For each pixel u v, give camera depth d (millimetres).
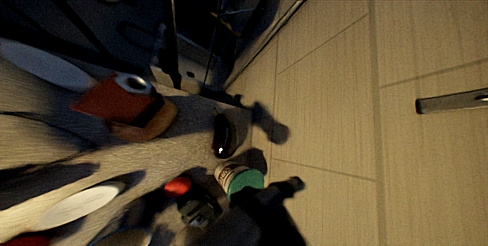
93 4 728
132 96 121
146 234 174
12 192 140
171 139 248
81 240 170
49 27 626
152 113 157
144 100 128
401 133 130
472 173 96
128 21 829
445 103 107
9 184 139
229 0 573
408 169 123
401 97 133
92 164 179
